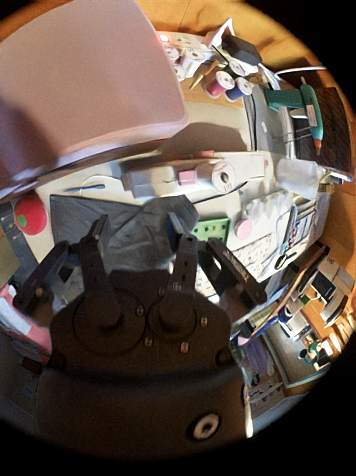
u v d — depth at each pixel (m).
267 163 0.165
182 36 0.063
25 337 1.066
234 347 1.323
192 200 0.194
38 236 0.211
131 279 0.065
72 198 0.184
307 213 0.203
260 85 0.100
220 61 0.086
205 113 0.143
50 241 0.215
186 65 0.088
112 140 0.057
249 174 0.139
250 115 0.133
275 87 0.090
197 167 0.106
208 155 0.109
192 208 0.188
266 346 1.019
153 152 0.167
